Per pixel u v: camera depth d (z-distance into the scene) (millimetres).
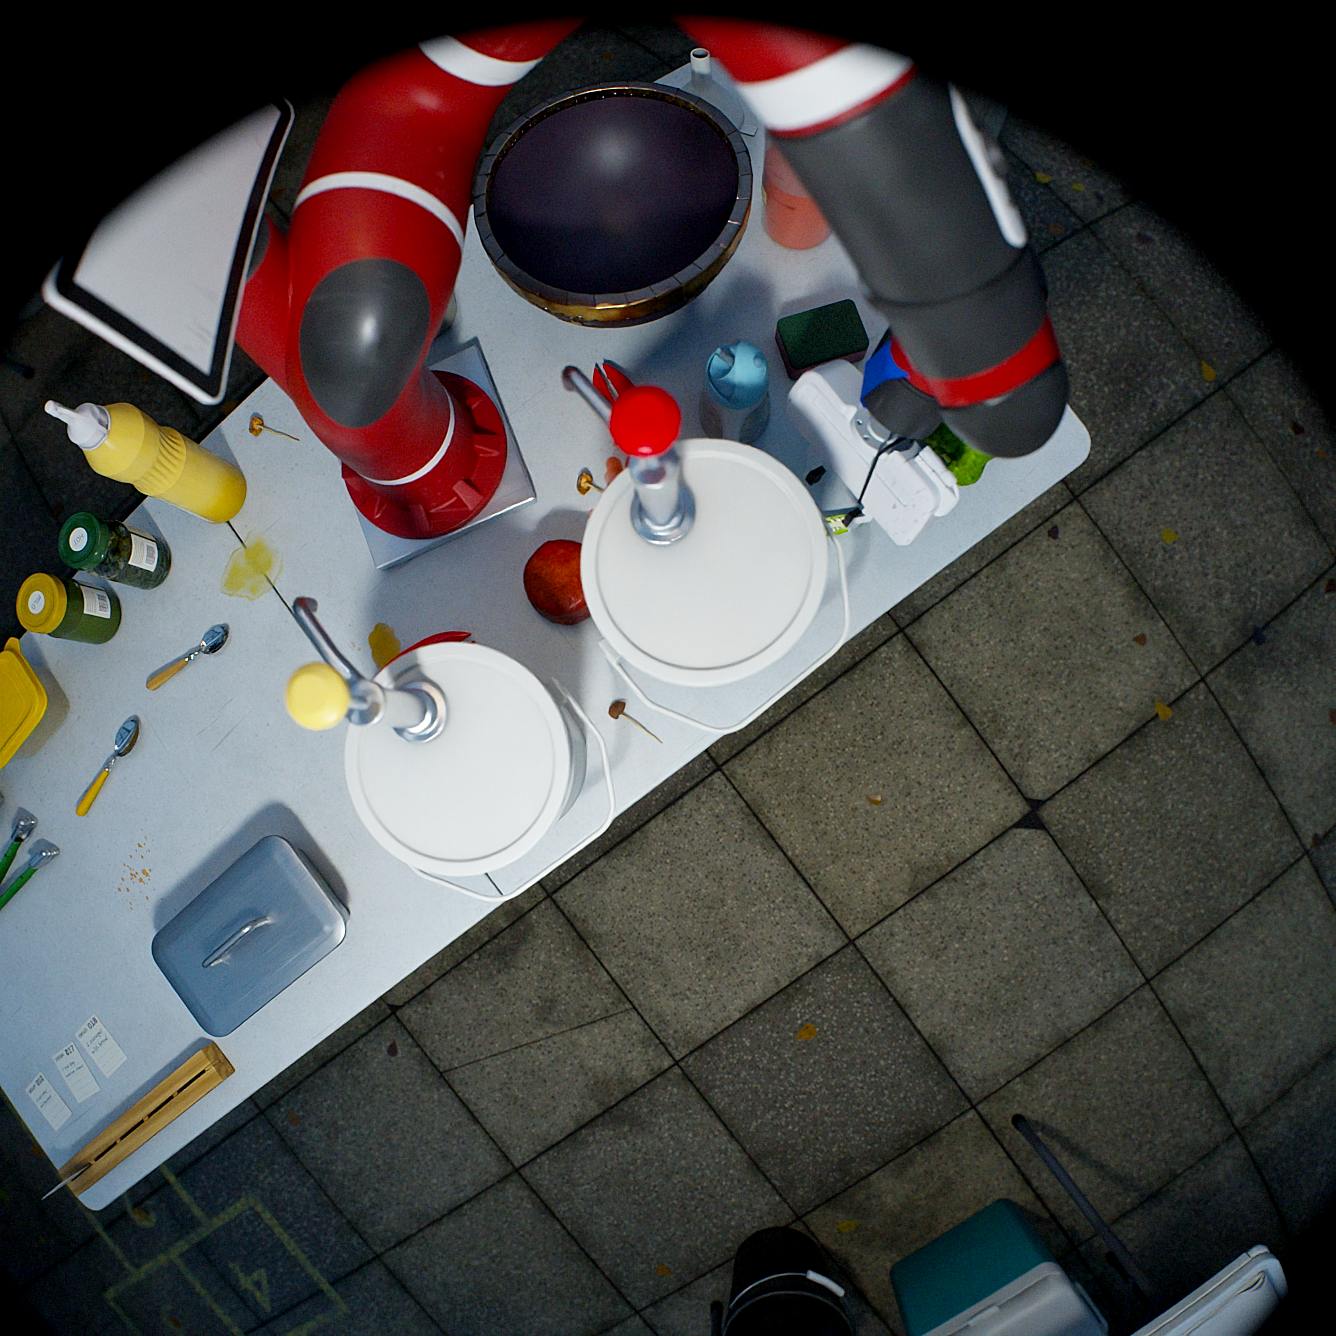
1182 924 1493
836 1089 1601
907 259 324
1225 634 1433
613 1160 1669
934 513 656
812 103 254
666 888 1603
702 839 1586
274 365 533
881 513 691
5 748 851
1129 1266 1125
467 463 788
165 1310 1858
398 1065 1704
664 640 642
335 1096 1729
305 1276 1788
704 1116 1637
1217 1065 1507
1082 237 1386
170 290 368
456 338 825
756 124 766
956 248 315
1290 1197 1507
